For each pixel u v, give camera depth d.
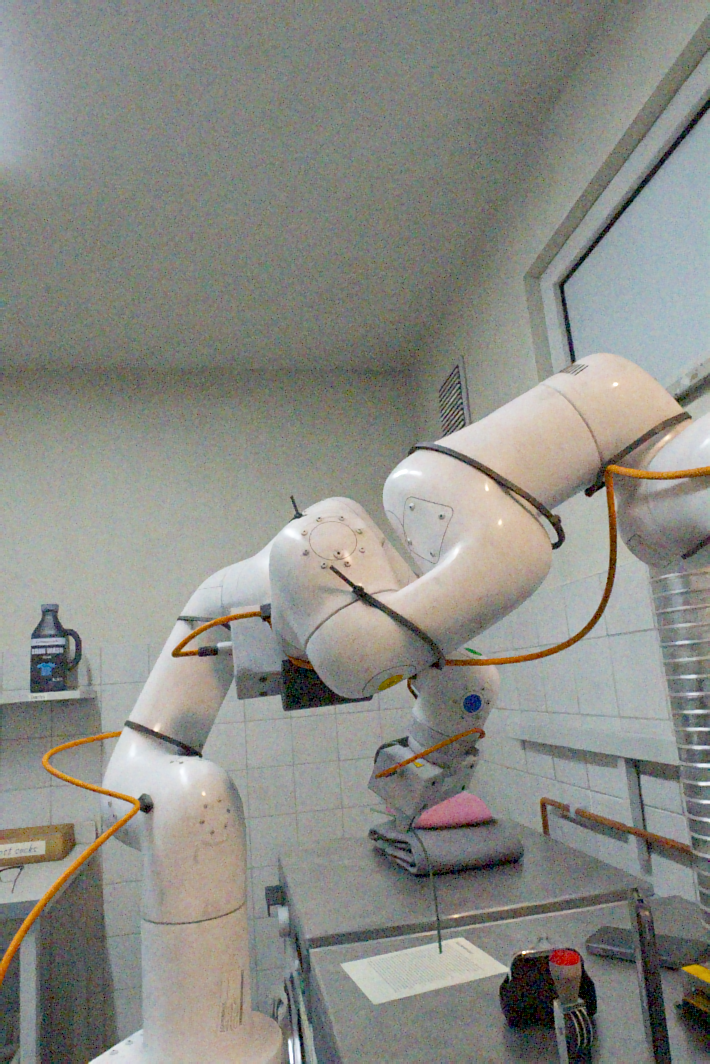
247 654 0.505
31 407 2.342
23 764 2.086
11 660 2.146
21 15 1.135
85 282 1.909
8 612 2.183
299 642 0.463
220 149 1.472
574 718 1.431
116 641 2.221
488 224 1.793
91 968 1.995
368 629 0.397
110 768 0.588
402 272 1.983
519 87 1.366
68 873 0.419
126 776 0.554
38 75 1.253
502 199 1.700
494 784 1.888
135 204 1.619
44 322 2.094
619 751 1.201
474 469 0.425
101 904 2.038
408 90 1.356
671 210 1.167
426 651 0.408
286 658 0.507
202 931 0.471
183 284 1.959
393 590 0.425
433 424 2.347
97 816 2.090
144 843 0.493
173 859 0.477
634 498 0.429
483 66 1.311
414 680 0.770
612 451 0.436
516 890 1.098
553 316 1.553
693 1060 0.585
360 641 0.398
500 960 0.834
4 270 1.824
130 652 2.215
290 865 1.361
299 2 1.157
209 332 2.235
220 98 1.341
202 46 1.225
